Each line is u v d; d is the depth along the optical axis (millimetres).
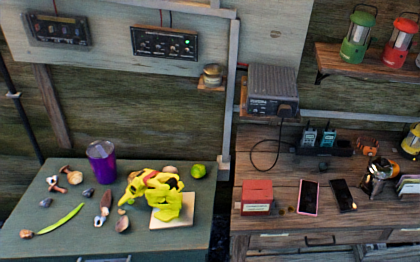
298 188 1239
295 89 1132
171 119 1397
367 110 1579
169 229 1198
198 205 1300
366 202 1261
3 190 1490
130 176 1302
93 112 1309
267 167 1284
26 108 1246
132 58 1144
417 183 1316
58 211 1157
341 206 1207
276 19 1146
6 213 1595
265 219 1105
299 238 1193
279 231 1102
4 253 1020
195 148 1528
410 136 1657
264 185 1101
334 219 1168
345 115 1506
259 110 1086
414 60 1322
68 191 1223
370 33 1298
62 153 1407
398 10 1264
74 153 1419
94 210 1189
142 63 1163
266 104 1076
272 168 1286
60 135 1317
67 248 1071
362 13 1102
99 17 1039
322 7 1199
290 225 1109
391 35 1216
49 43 1062
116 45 1105
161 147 1488
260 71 1170
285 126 1498
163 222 1195
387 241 1341
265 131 1442
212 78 1153
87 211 1181
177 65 1192
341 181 1303
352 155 1449
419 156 1513
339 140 1435
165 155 1519
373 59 1243
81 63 1124
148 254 1134
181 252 1163
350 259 1685
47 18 993
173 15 1075
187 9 1049
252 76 1134
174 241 1168
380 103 1551
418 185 1286
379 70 1184
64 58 1102
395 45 1209
